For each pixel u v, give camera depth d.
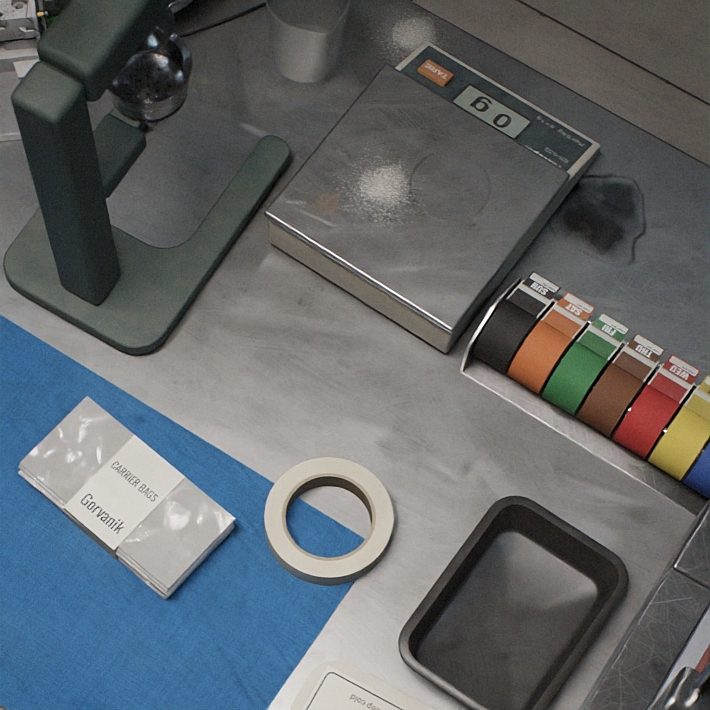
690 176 1.617
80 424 1.501
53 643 1.473
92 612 1.481
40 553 1.497
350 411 1.541
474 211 1.526
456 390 1.549
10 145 1.621
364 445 1.532
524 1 2.705
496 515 1.466
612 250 1.592
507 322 1.493
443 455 1.529
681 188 1.613
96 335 1.550
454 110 1.557
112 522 1.473
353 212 1.525
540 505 1.469
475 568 1.496
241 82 1.644
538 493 1.519
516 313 1.497
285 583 1.491
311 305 1.573
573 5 2.703
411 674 1.468
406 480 1.522
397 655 1.473
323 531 1.505
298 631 1.478
